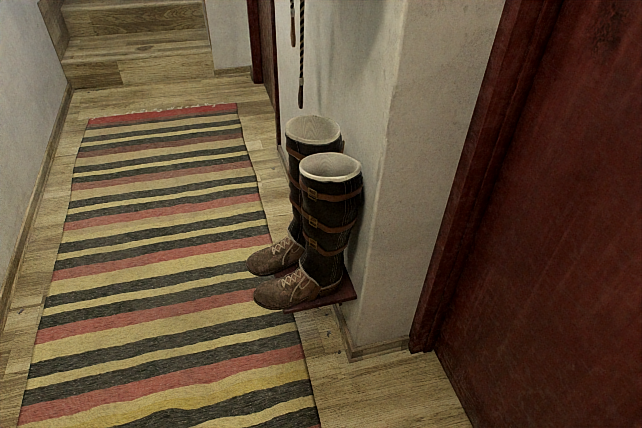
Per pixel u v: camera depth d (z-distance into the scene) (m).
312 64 1.478
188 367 1.528
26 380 1.488
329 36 1.236
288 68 1.897
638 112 0.687
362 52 1.006
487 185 1.069
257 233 2.022
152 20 3.253
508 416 1.187
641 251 0.721
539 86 0.881
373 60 0.950
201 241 1.977
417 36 0.819
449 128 0.990
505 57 0.845
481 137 0.968
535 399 1.060
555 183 0.882
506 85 0.890
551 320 0.959
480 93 0.934
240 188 2.256
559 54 0.819
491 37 0.861
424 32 0.817
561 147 0.851
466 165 1.032
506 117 0.938
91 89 3.020
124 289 1.771
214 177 2.323
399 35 0.814
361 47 1.007
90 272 1.831
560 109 0.838
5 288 1.706
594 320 0.842
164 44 3.133
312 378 1.516
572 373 0.923
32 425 1.374
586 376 0.885
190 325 1.653
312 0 1.344
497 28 0.848
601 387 0.852
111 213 2.097
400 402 1.461
